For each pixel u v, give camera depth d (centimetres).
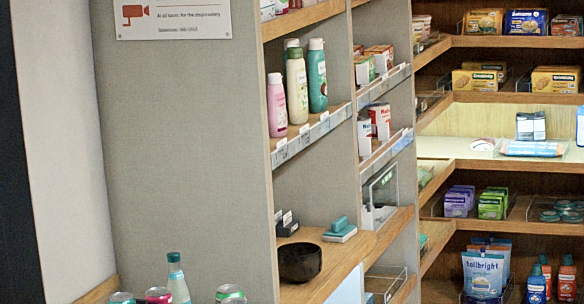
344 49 297.9
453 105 463.2
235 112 243.6
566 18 401.5
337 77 300.8
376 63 340.4
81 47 248.8
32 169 232.1
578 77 414.7
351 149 304.8
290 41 292.5
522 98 410.7
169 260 239.5
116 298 236.4
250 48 238.2
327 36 298.7
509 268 461.2
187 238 256.9
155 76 248.8
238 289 238.0
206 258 256.4
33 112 231.7
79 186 250.4
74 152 247.9
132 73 250.9
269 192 247.5
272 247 250.4
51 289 240.3
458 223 433.4
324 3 278.7
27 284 76.4
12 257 74.6
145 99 251.4
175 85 247.5
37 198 234.3
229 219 251.3
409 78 359.7
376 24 359.1
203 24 240.4
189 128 249.0
